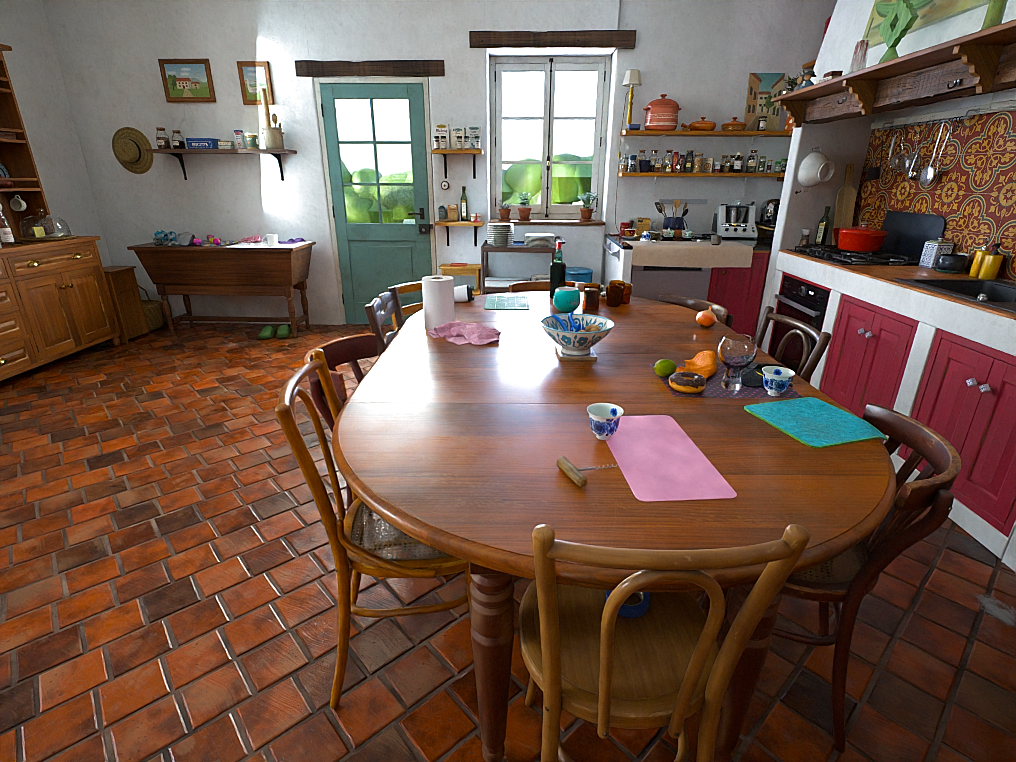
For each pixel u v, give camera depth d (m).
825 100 3.198
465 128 4.463
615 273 4.287
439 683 1.495
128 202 4.789
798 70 4.329
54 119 4.370
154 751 1.317
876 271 2.892
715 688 0.934
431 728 1.374
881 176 3.587
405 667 1.543
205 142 4.411
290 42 4.283
